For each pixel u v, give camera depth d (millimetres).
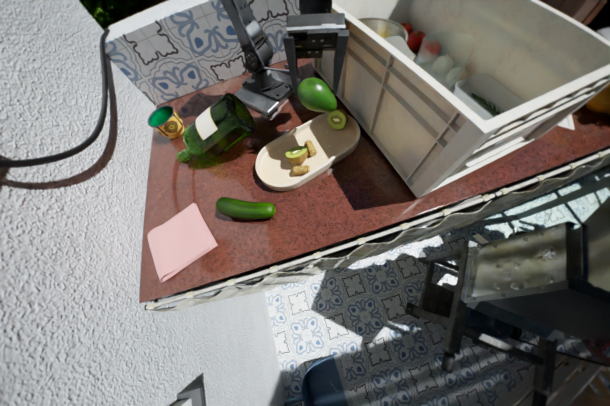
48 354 245
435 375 989
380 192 447
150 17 523
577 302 433
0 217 239
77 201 360
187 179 544
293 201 469
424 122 321
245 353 798
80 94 422
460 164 329
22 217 267
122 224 446
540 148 434
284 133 561
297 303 1237
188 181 541
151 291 428
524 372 923
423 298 1081
